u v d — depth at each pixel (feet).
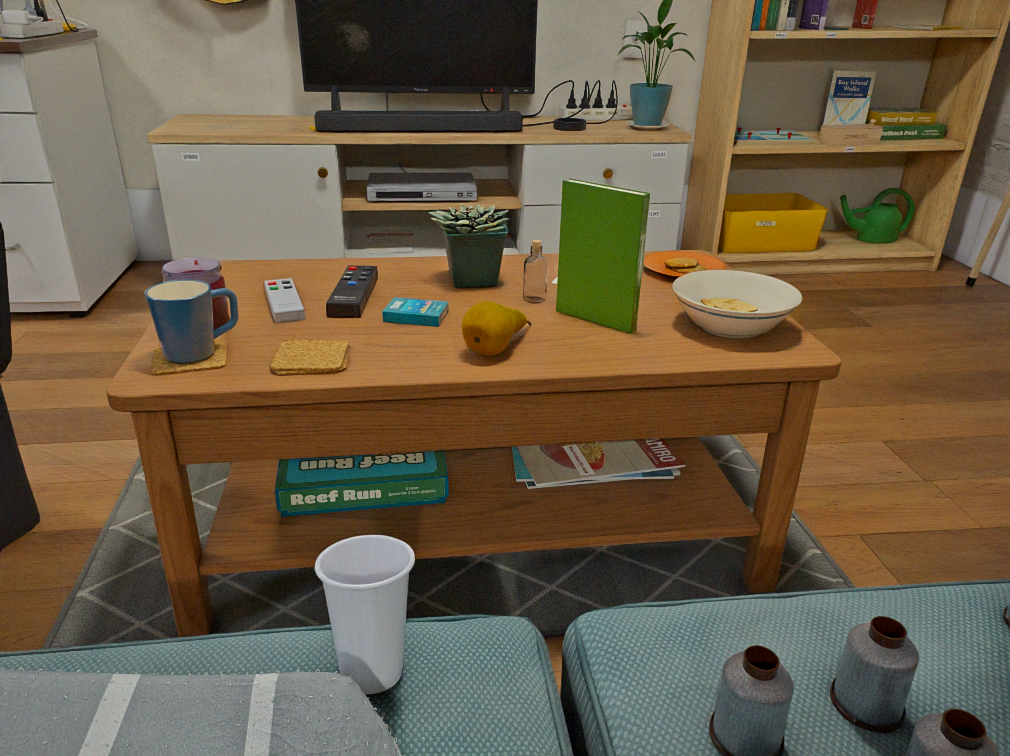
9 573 4.478
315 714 1.579
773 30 8.221
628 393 3.746
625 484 4.534
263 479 4.517
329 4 7.918
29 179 7.051
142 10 8.246
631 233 3.796
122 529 4.801
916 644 2.128
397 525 4.155
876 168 9.882
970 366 7.137
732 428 3.913
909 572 4.614
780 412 3.908
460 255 4.429
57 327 7.551
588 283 4.055
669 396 3.783
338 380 3.471
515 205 8.289
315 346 3.708
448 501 4.354
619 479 4.547
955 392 6.672
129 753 1.640
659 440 4.884
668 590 4.397
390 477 4.234
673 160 8.178
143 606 4.226
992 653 2.106
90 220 7.871
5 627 4.114
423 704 1.911
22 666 2.021
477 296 4.434
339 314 4.106
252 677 1.688
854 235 9.941
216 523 4.149
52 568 4.517
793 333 4.033
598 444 4.828
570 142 7.985
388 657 1.893
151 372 3.489
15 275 7.400
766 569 4.316
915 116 9.031
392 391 3.461
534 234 8.344
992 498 5.302
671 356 3.758
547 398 3.700
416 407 3.629
